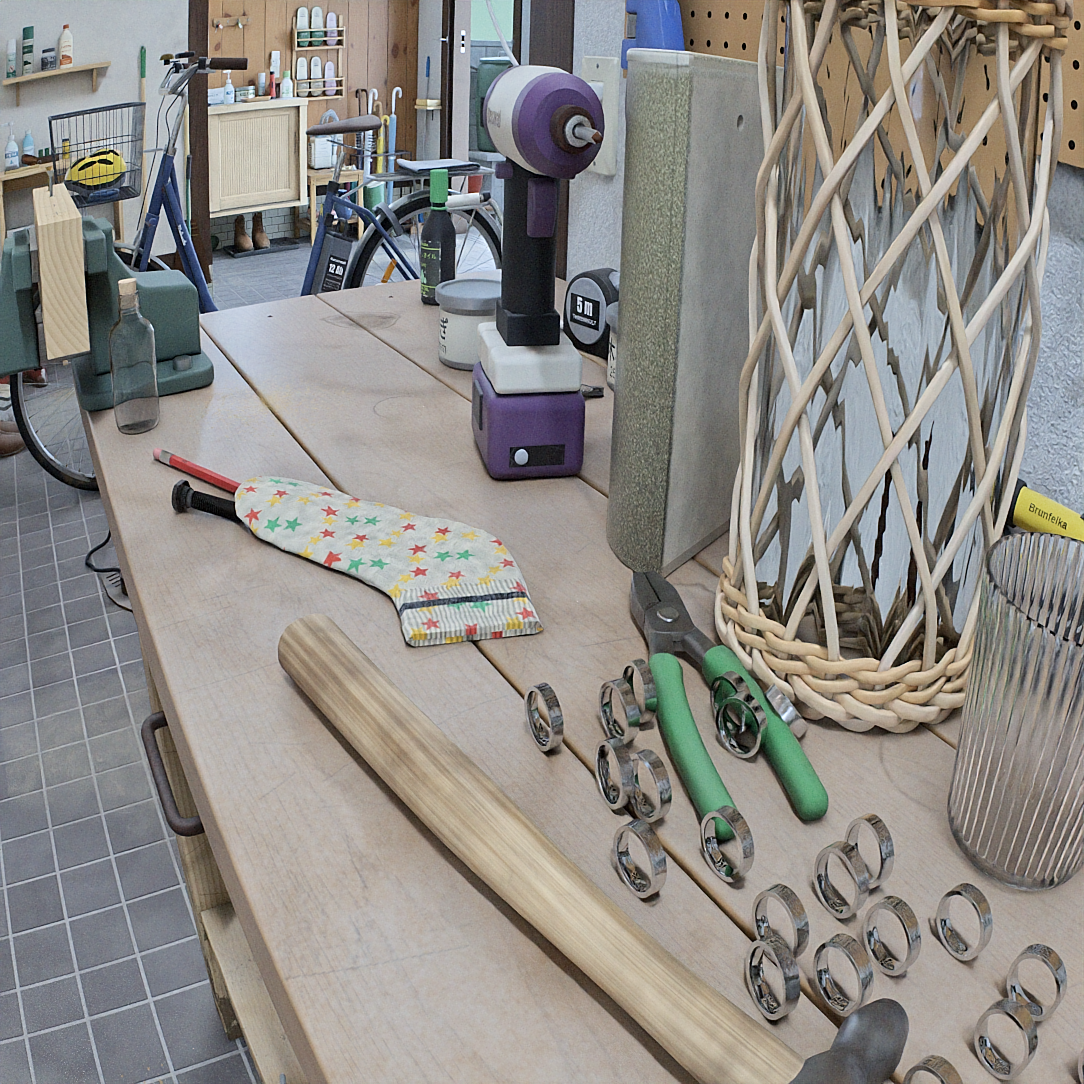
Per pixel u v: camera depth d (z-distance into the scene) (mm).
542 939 302
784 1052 236
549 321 610
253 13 5784
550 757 386
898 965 280
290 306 1012
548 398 608
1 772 1628
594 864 334
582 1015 275
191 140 4184
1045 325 607
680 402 485
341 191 6337
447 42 6128
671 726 385
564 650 455
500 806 323
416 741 350
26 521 2581
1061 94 319
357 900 313
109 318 742
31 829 1510
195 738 381
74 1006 1199
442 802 327
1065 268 581
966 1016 263
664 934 305
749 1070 231
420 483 615
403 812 354
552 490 613
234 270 5593
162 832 1560
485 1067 257
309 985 278
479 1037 266
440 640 454
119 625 2133
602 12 999
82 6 3632
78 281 620
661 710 398
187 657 433
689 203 447
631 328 490
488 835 312
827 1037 263
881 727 401
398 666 438
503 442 608
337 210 6365
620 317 504
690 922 309
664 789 342
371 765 362
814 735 400
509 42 7585
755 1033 242
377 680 383
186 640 445
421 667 438
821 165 344
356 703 371
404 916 308
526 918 297
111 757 1719
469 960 293
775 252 383
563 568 525
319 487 587
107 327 744
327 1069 252
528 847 307
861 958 262
